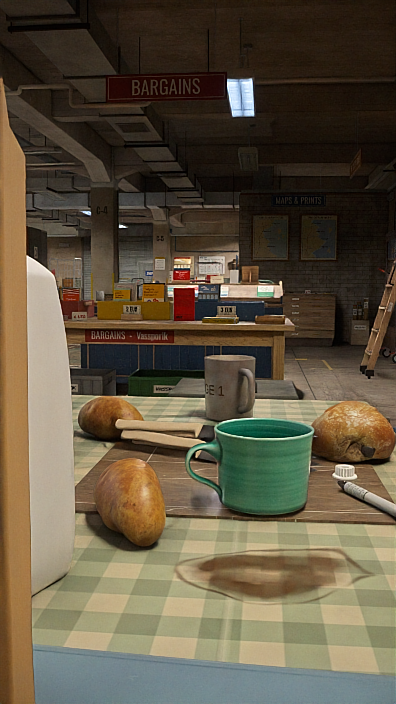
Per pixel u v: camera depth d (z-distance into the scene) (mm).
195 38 6237
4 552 139
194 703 320
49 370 430
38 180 11730
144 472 540
